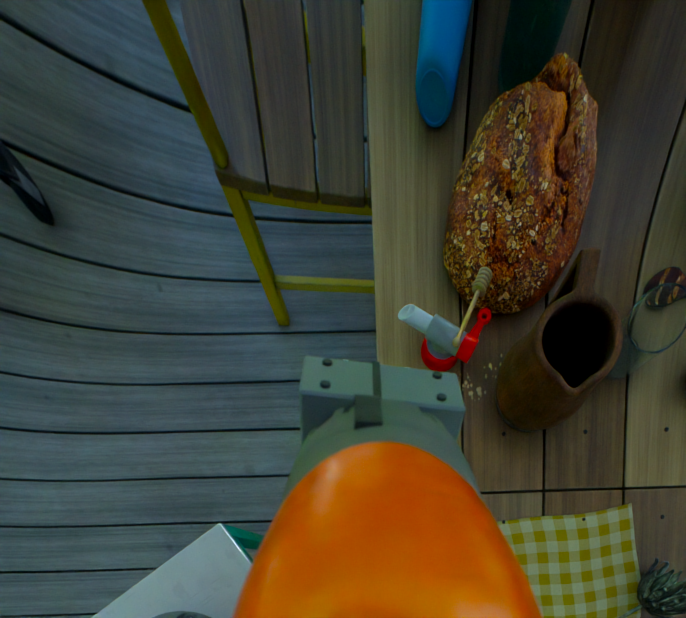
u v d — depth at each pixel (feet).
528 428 2.127
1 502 4.585
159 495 4.609
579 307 1.722
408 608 0.382
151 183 4.306
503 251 1.980
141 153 4.290
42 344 4.426
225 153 2.937
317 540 0.449
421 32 1.987
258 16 2.924
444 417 0.829
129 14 4.236
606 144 2.150
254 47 2.930
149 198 4.326
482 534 0.477
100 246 4.347
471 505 0.526
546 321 1.681
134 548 4.667
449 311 2.197
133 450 4.549
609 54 2.129
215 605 2.518
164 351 4.443
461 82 2.113
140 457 4.559
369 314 4.446
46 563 4.665
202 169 4.298
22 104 4.278
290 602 0.402
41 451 4.533
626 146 2.155
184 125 4.275
